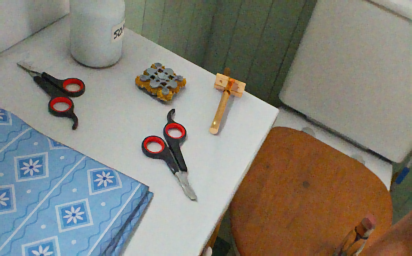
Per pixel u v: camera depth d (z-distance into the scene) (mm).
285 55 1368
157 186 458
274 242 867
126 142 490
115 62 578
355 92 1117
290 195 964
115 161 468
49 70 544
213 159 504
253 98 602
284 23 1311
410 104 1065
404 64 1021
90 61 557
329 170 1050
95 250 379
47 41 583
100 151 473
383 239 243
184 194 459
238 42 1422
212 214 449
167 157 480
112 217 405
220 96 588
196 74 610
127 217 410
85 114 506
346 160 1091
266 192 954
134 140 495
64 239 380
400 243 214
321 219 937
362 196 1015
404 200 1444
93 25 522
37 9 569
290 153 1060
